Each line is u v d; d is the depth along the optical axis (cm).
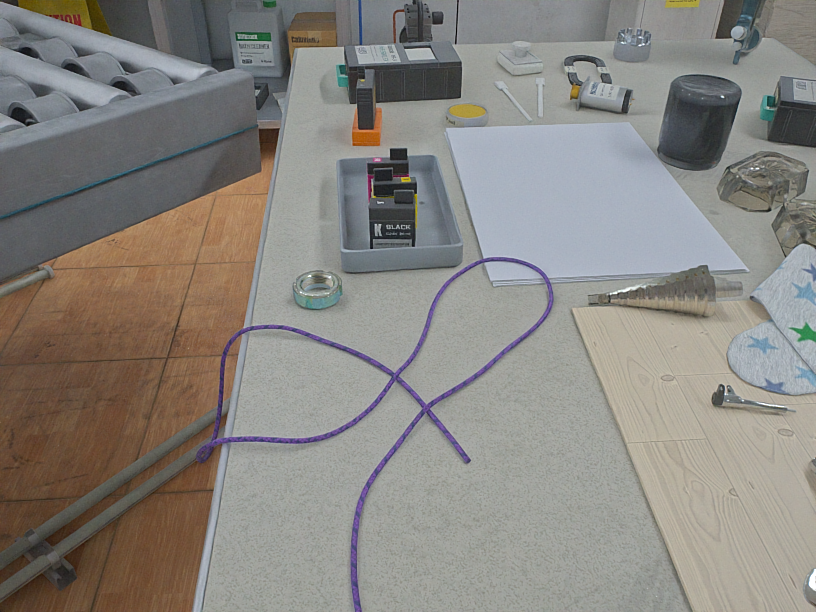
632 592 36.1
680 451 43.0
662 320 53.0
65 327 179.7
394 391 47.6
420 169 71.7
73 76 105.9
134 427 152.9
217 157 113.1
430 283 57.4
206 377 165.2
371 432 44.7
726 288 52.6
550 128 80.4
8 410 156.8
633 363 49.2
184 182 109.6
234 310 185.3
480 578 36.7
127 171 100.3
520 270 58.1
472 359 50.1
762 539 38.1
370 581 36.6
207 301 188.4
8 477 142.2
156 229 217.2
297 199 68.3
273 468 42.4
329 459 42.9
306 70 96.5
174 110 103.4
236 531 38.9
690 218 64.7
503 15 283.5
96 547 129.6
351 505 40.3
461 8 280.8
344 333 52.4
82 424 153.6
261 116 240.4
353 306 54.9
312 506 40.2
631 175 71.4
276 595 36.0
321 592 36.1
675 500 40.1
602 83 84.6
